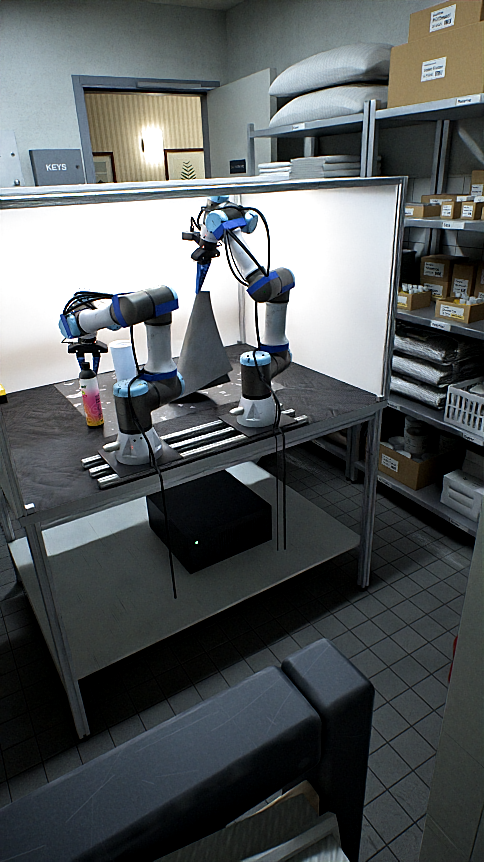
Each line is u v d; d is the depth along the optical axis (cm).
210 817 16.6
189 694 179.6
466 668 51.6
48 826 15.3
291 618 208.5
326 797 20.2
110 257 208.3
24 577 201.6
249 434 158.0
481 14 180.3
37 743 166.2
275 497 244.5
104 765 16.9
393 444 284.4
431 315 228.6
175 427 170.9
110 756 17.1
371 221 170.3
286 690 19.1
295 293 212.3
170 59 357.7
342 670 19.7
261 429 160.7
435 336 246.0
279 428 158.0
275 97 308.3
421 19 199.4
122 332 221.3
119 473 140.0
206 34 363.6
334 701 18.6
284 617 209.1
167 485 148.9
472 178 224.0
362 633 200.3
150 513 221.6
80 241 200.4
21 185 326.3
